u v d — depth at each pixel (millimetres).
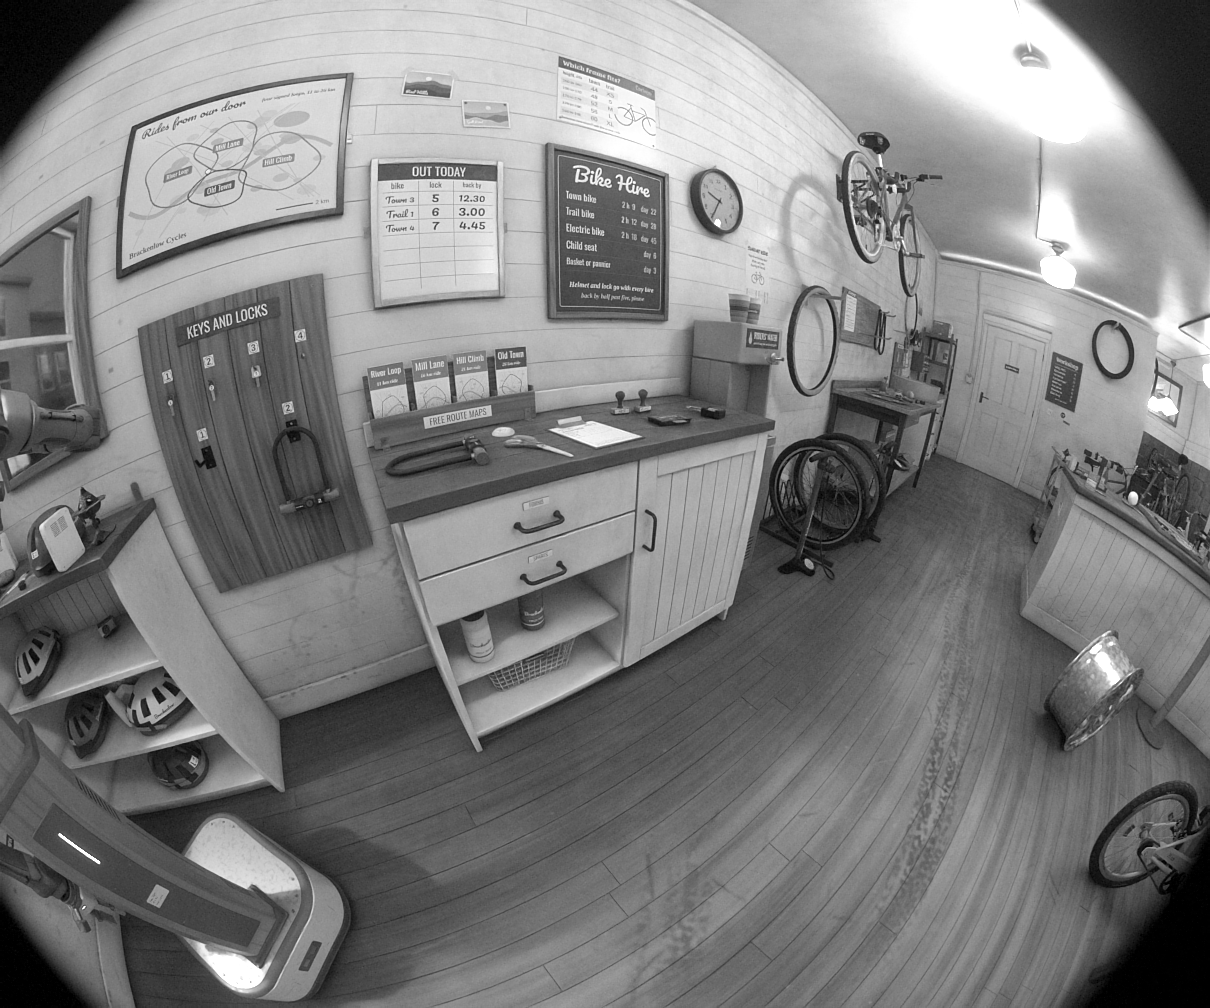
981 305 2908
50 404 326
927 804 754
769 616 1664
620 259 1158
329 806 859
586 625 1177
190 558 776
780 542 2223
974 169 1077
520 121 766
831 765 986
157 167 273
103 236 267
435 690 1330
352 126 551
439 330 979
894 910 498
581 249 1073
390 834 824
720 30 761
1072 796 446
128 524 508
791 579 1899
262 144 436
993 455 3447
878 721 1094
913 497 2839
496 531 810
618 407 1199
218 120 309
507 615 1215
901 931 430
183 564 764
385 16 347
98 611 565
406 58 485
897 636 1455
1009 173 843
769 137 1202
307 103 432
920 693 1154
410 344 952
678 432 1034
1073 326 1822
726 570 1451
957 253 2832
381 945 518
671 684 1367
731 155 1166
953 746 903
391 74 501
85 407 320
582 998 458
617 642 1295
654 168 1053
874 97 925
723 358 1365
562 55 668
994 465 3466
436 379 995
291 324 730
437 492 701
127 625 597
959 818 659
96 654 473
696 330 1423
